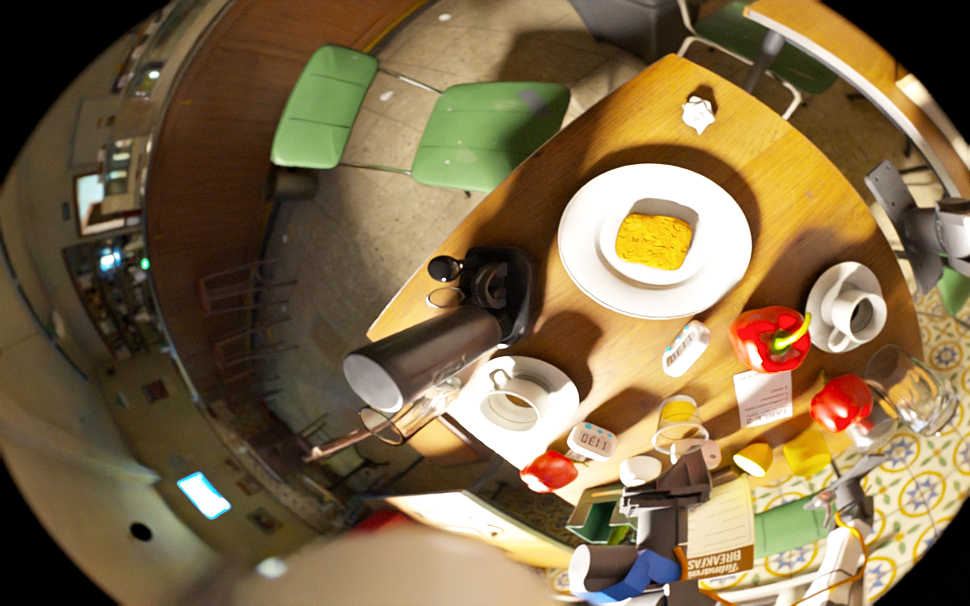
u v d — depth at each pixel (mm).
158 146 505
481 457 979
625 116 205
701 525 237
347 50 261
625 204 247
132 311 2310
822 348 184
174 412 2760
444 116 545
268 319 2197
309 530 2805
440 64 814
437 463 1122
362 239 1413
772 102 389
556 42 589
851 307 133
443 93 519
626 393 329
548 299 328
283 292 2041
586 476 412
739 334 203
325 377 2214
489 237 329
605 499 366
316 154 429
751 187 183
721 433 285
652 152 214
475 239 338
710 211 207
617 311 299
